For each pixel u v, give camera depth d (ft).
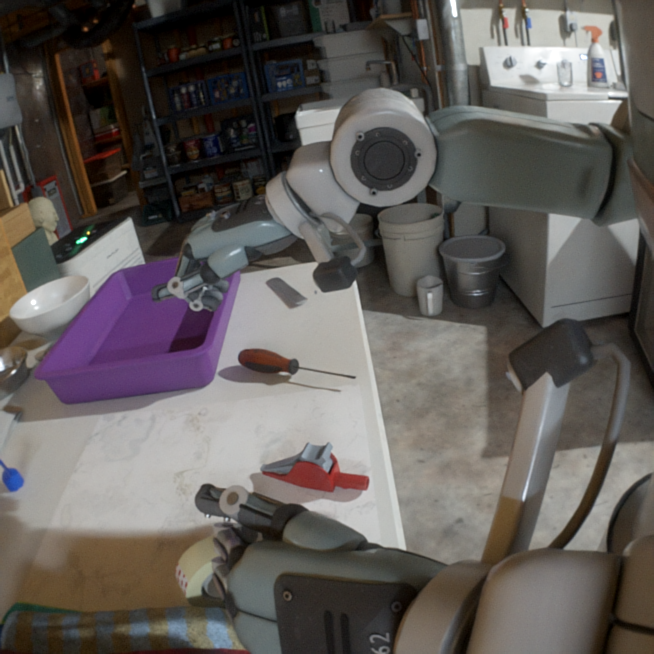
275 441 1.434
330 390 1.615
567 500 3.652
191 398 1.701
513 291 6.986
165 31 13.101
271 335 2.012
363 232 8.310
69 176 16.867
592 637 0.215
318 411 1.528
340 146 0.801
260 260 9.769
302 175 0.849
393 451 4.607
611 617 0.246
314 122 7.094
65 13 11.267
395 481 4.266
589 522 3.392
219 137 12.641
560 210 0.854
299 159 0.883
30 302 2.459
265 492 1.258
